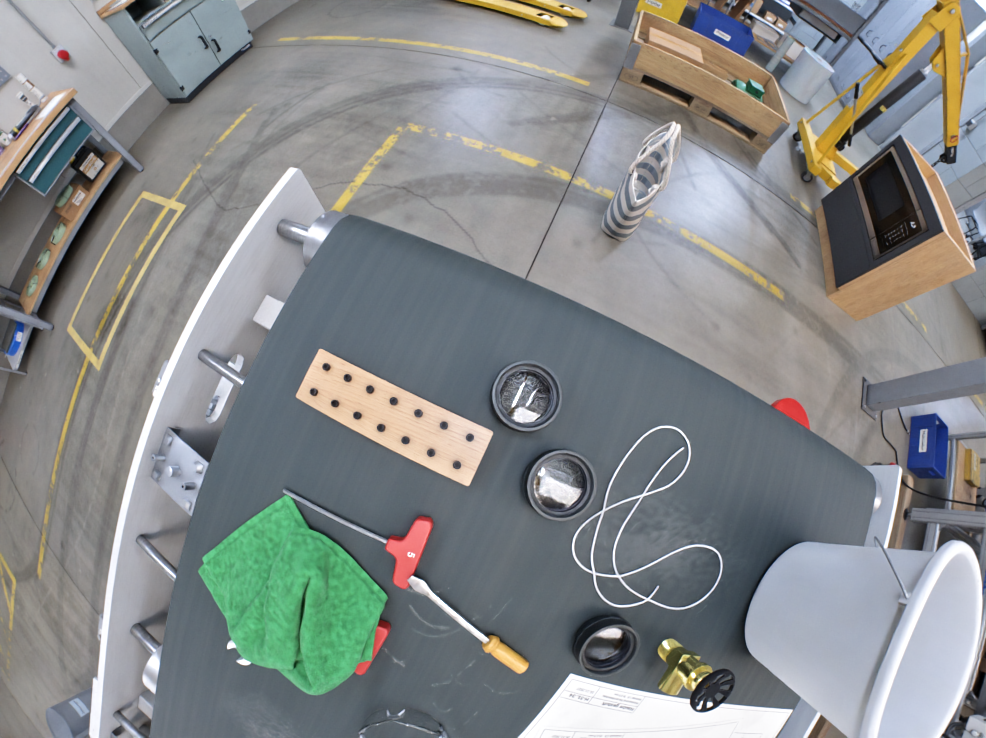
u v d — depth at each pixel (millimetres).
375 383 419
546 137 1592
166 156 1620
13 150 684
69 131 897
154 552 409
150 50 1163
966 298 1562
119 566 363
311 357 447
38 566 953
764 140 1592
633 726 328
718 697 332
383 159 1540
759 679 333
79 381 1256
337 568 368
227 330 539
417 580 364
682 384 447
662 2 1908
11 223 969
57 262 1279
